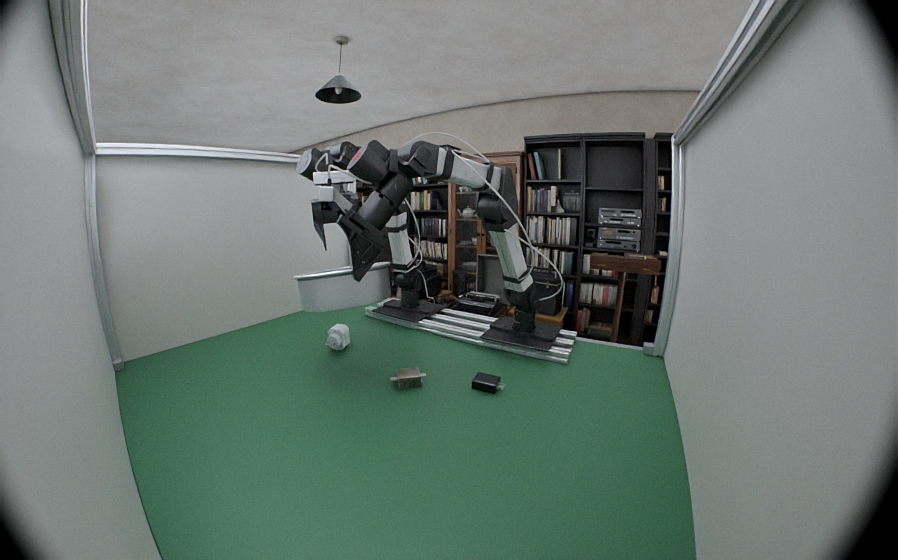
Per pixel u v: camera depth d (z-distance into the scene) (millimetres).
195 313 778
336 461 407
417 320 956
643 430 437
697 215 506
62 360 154
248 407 514
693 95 2131
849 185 96
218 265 838
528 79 2564
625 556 224
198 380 577
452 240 3432
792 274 172
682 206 625
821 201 130
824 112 111
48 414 94
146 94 1976
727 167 336
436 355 791
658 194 2495
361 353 794
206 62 1782
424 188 3973
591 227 2920
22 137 96
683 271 601
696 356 425
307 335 898
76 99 235
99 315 501
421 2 1475
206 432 419
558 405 549
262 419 485
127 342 596
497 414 535
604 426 467
